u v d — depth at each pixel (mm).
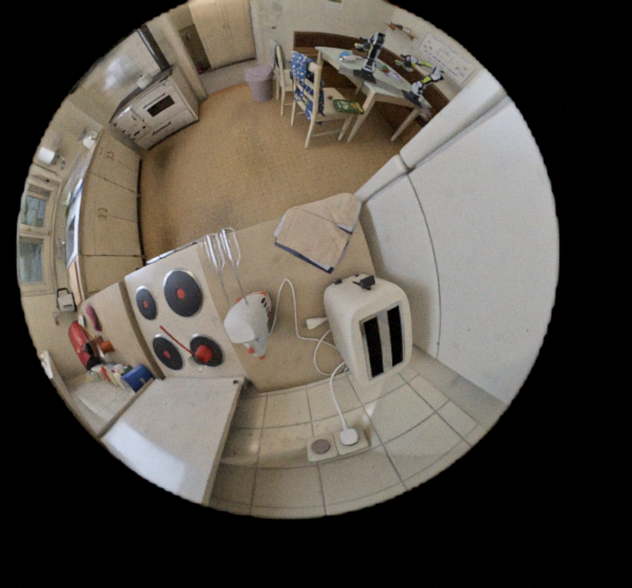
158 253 1326
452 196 166
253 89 1175
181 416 224
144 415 169
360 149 1373
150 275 484
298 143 1371
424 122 933
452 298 207
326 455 134
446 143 134
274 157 1363
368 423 197
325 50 654
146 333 473
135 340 434
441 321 240
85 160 477
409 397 212
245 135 1375
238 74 1434
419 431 94
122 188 1011
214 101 1403
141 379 349
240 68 1445
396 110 1142
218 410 273
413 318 356
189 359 392
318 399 346
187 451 98
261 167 1359
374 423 189
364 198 473
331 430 215
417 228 284
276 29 510
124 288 474
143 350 439
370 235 514
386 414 199
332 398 333
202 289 483
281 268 449
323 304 446
